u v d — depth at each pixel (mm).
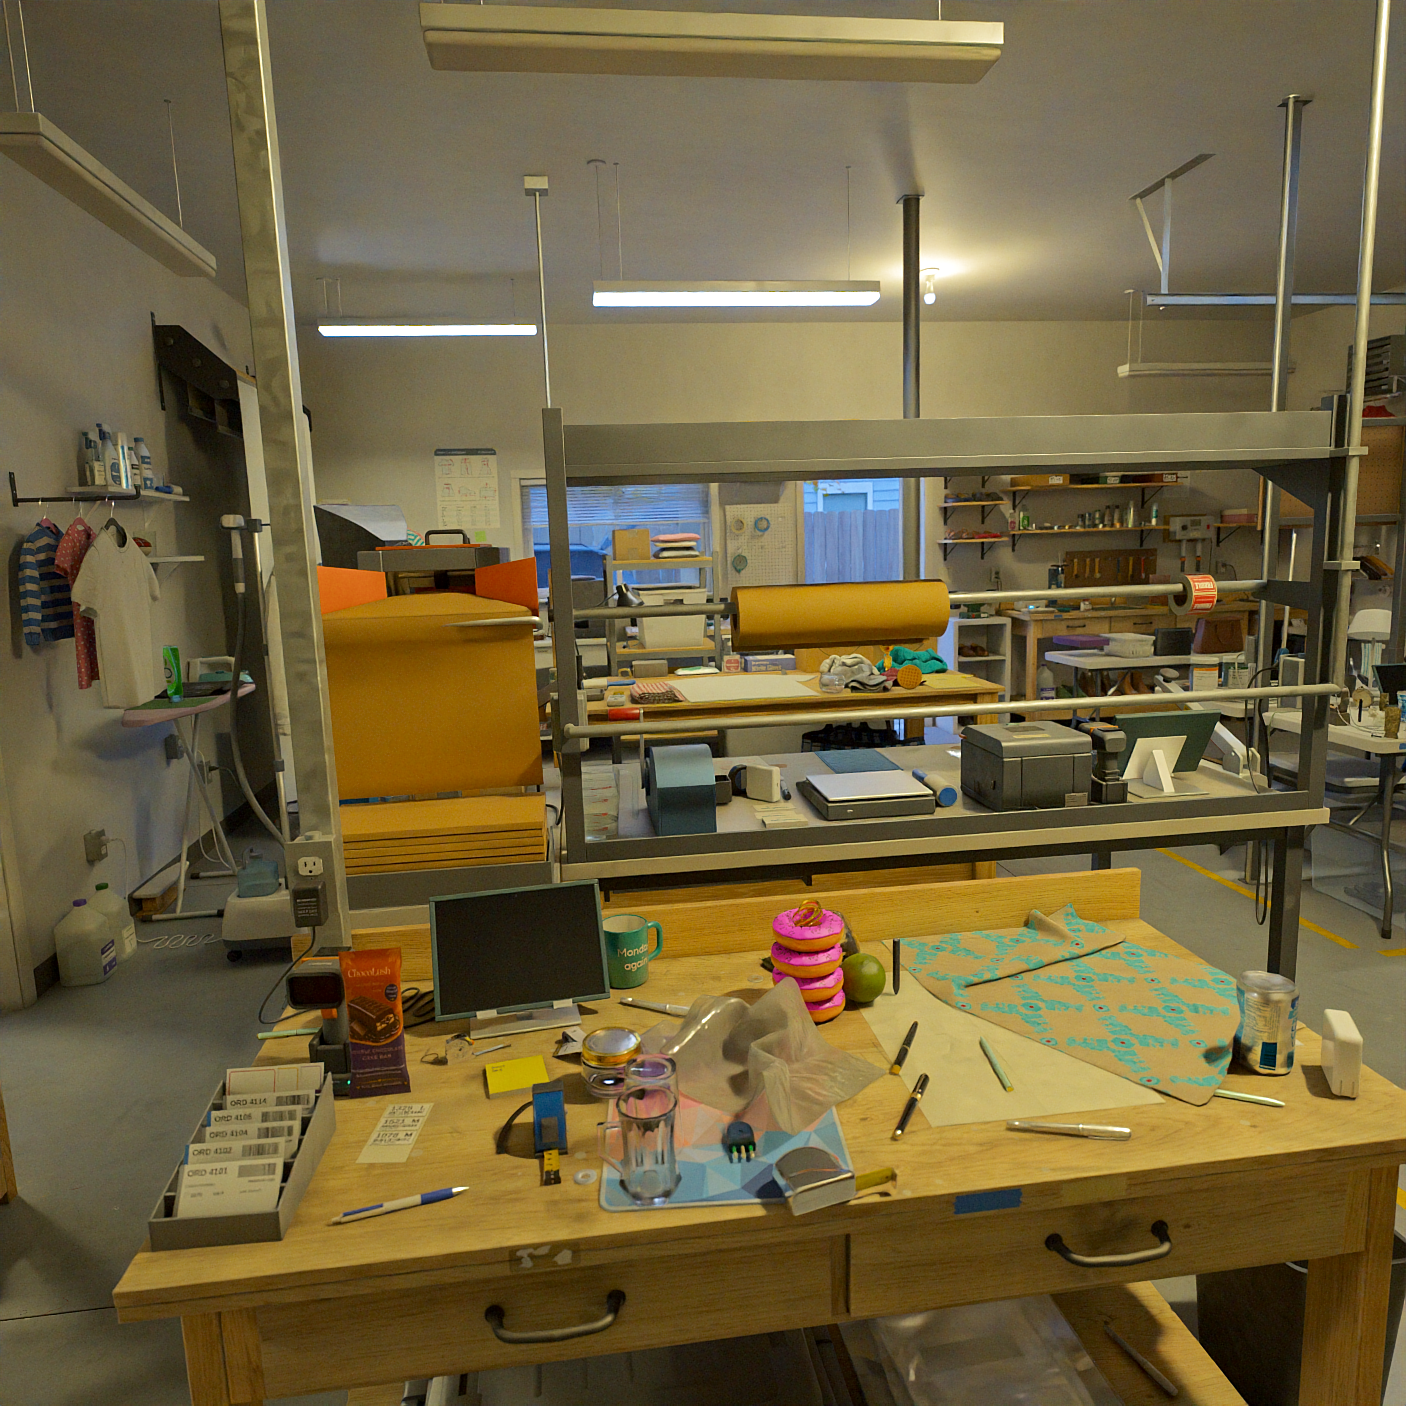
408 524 7060
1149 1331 1566
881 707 3988
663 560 4735
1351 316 7122
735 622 2080
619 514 7268
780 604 2003
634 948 1561
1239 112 3789
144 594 3738
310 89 3346
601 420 7128
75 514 3926
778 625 2006
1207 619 5850
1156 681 2752
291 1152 1102
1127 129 3915
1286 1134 1140
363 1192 1092
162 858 4565
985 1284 1119
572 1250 1013
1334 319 7279
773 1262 1079
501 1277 1039
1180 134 3983
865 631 2044
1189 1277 1996
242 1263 989
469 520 7111
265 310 1401
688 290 4132
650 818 2177
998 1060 1320
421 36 3026
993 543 7438
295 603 1465
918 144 3994
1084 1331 1570
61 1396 1802
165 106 3435
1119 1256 1089
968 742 2247
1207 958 3462
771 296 4184
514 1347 1053
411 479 7017
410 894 1686
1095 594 2138
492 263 5455
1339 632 1977
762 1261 1077
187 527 5081
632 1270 1058
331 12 2875
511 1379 1362
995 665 7616
